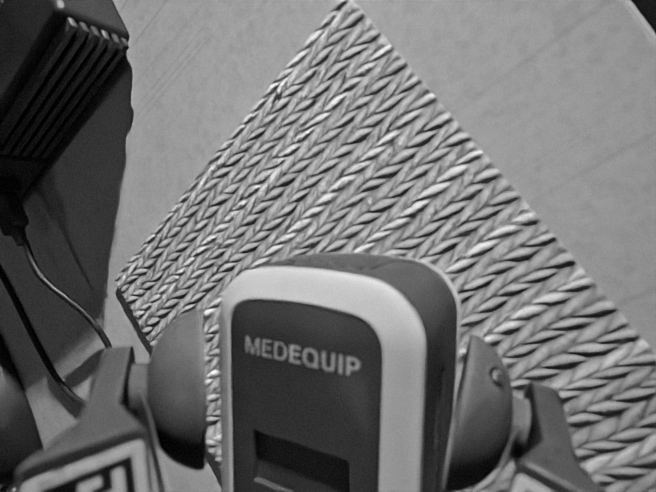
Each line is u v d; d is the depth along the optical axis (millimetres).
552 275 131
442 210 145
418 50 146
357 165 158
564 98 127
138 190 220
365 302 100
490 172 136
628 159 121
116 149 226
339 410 105
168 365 94
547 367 134
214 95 190
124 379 90
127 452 75
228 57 185
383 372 98
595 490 72
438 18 142
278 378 113
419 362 98
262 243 182
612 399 126
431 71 144
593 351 127
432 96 143
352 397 103
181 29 196
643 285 122
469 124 140
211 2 186
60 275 262
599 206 125
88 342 255
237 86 184
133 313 228
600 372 127
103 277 242
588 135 125
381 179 154
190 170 202
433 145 144
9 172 240
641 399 123
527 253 133
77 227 249
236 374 120
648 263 121
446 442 129
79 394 265
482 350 102
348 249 163
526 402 104
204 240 198
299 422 111
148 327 223
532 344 135
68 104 217
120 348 101
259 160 179
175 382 92
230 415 123
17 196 243
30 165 243
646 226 120
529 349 136
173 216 207
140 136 216
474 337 107
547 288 132
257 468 122
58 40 184
